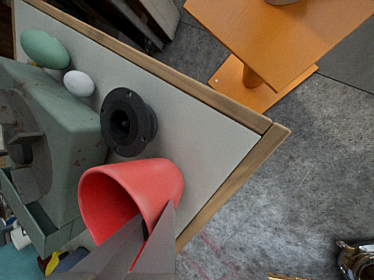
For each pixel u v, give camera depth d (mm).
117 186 170
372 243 687
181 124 172
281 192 861
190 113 164
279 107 784
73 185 209
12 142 180
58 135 169
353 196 712
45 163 199
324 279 844
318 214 795
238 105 138
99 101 237
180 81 161
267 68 270
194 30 915
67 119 166
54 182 204
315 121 724
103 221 149
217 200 169
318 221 802
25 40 199
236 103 139
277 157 835
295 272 913
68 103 202
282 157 823
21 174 220
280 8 246
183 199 193
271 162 855
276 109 792
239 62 821
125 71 197
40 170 216
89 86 213
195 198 184
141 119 148
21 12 301
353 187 706
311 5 228
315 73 690
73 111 189
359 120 652
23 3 290
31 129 201
